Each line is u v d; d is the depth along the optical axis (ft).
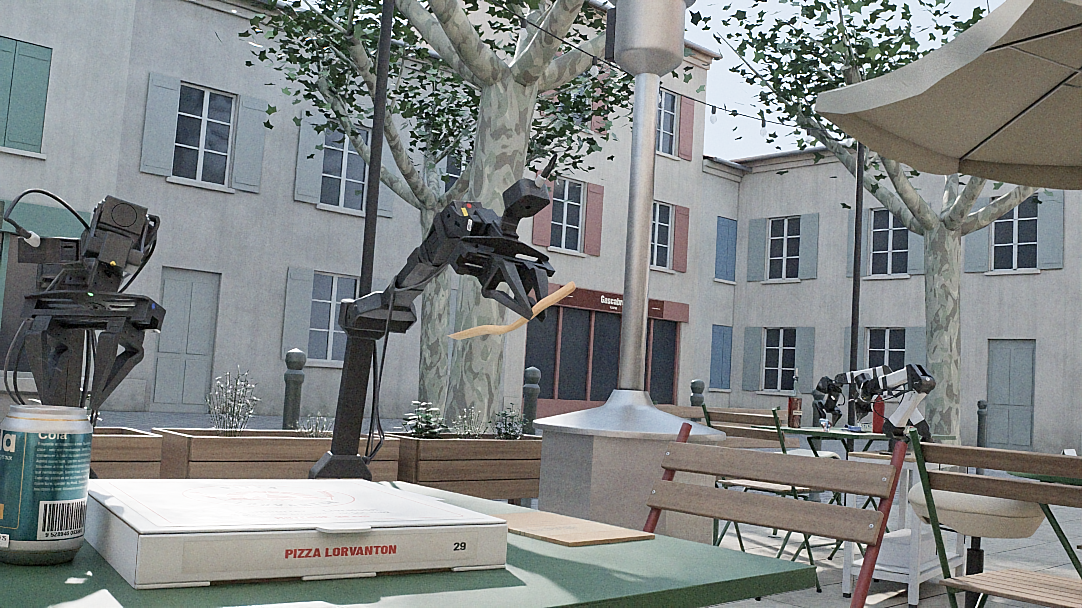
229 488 3.002
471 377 24.450
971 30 9.970
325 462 5.221
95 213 3.412
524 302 3.926
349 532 2.400
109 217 3.417
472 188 25.149
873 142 13.772
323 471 5.214
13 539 2.290
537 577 2.603
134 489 2.827
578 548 3.105
